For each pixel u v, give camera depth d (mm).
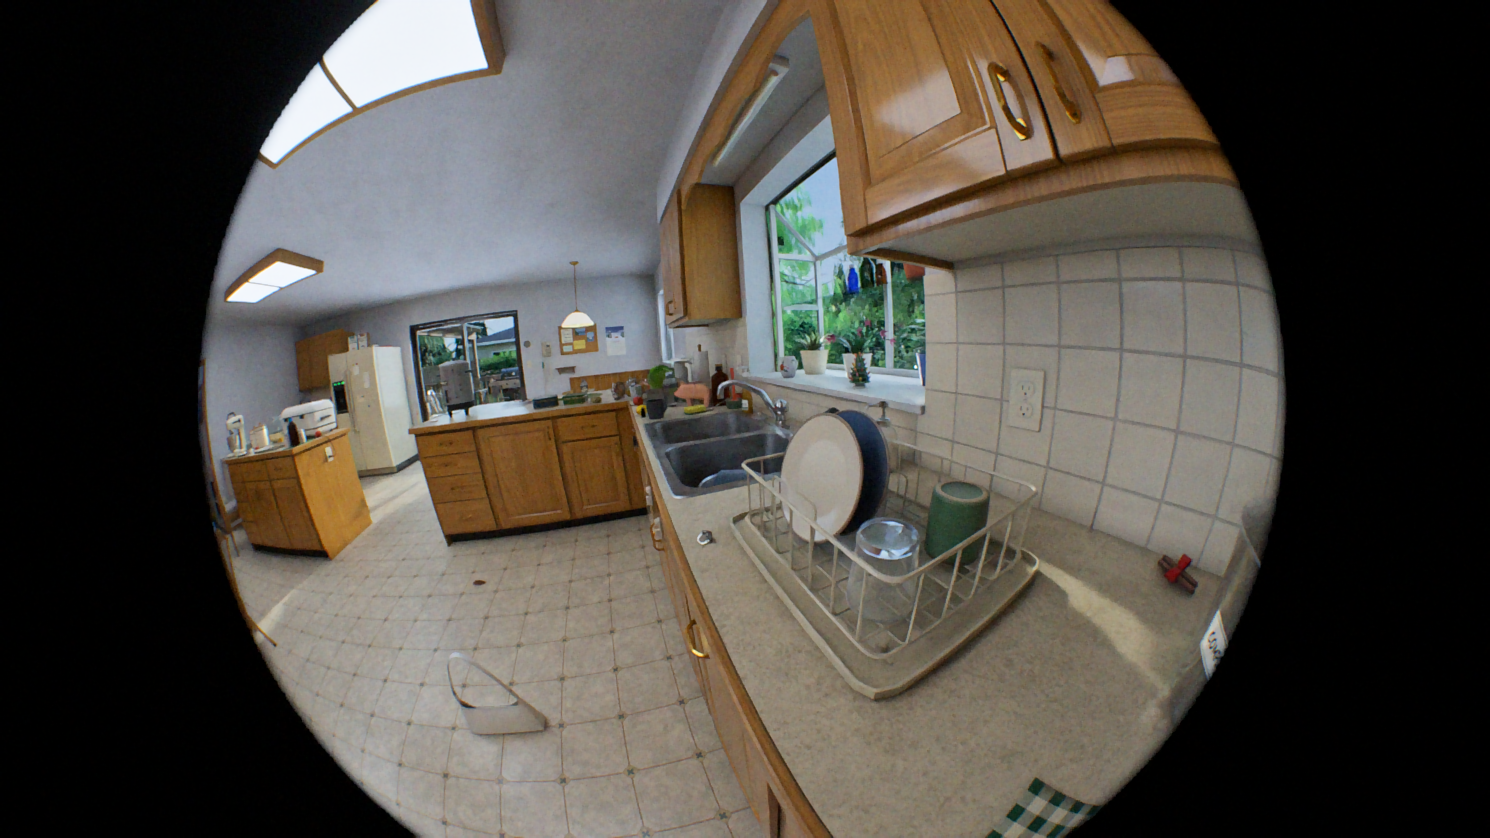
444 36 405
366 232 1444
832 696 242
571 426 2061
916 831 97
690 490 733
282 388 2155
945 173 301
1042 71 150
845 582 399
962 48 217
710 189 1592
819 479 484
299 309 1990
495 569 1652
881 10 276
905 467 770
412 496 2567
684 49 881
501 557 1783
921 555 429
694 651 415
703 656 406
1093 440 386
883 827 109
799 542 504
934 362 700
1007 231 379
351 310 2981
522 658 1055
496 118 1014
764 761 184
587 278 4517
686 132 1235
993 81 183
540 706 843
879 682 244
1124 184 146
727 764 700
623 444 2229
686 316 1688
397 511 2211
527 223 2292
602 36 738
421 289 3238
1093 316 365
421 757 425
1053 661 202
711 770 679
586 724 807
